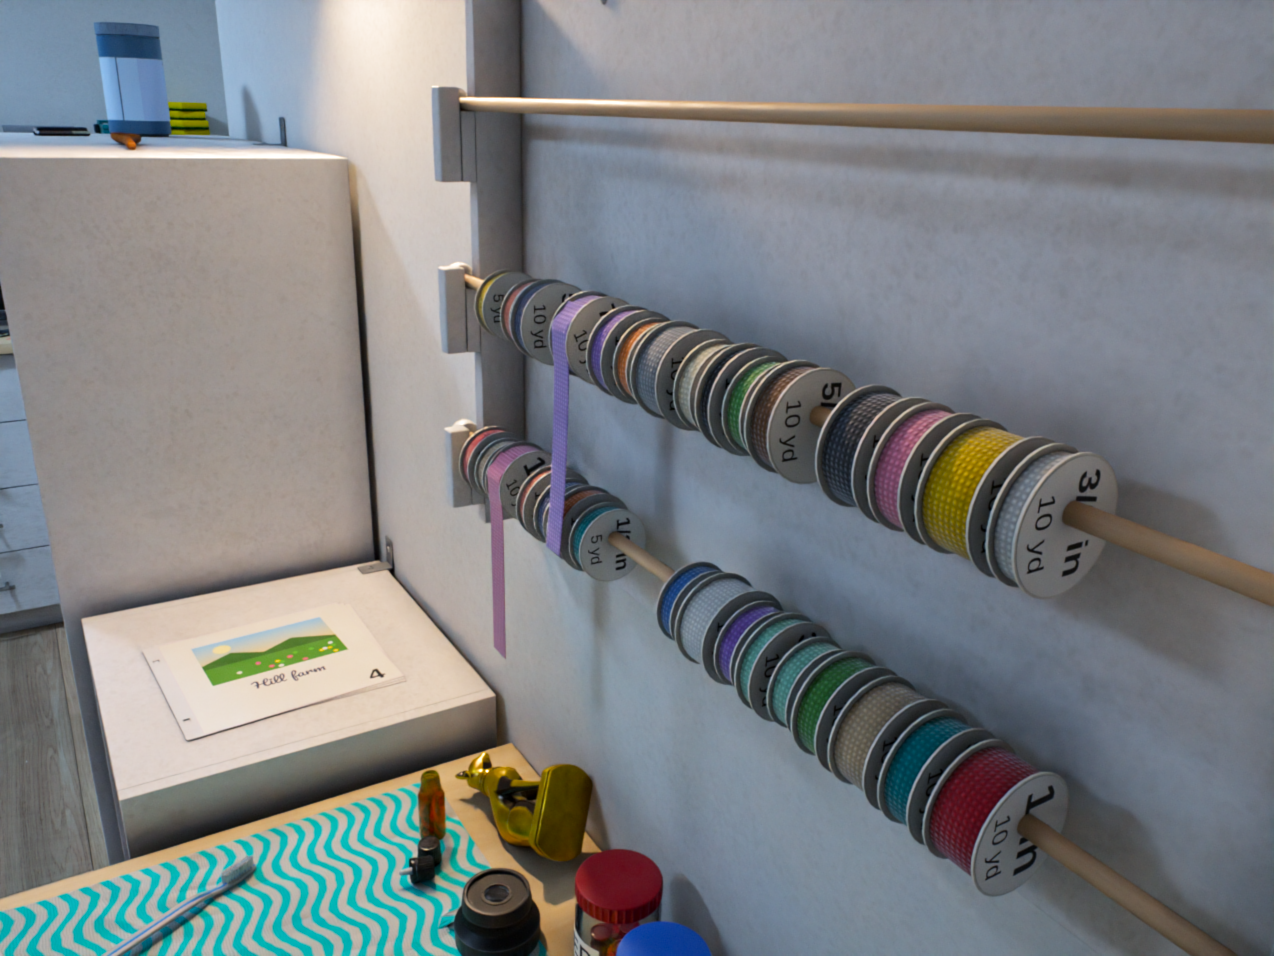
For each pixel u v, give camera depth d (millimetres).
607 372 629
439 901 884
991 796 425
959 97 460
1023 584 388
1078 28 406
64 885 891
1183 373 391
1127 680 433
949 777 441
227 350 1252
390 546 1390
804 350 578
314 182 1244
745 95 587
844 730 487
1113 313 412
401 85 1089
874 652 568
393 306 1228
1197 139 325
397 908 875
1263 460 371
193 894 883
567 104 661
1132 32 387
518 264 871
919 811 455
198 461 1275
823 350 564
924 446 423
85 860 2199
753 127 585
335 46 1261
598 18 708
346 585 1347
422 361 1171
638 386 598
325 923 857
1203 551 346
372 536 1431
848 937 652
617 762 899
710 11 602
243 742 1012
